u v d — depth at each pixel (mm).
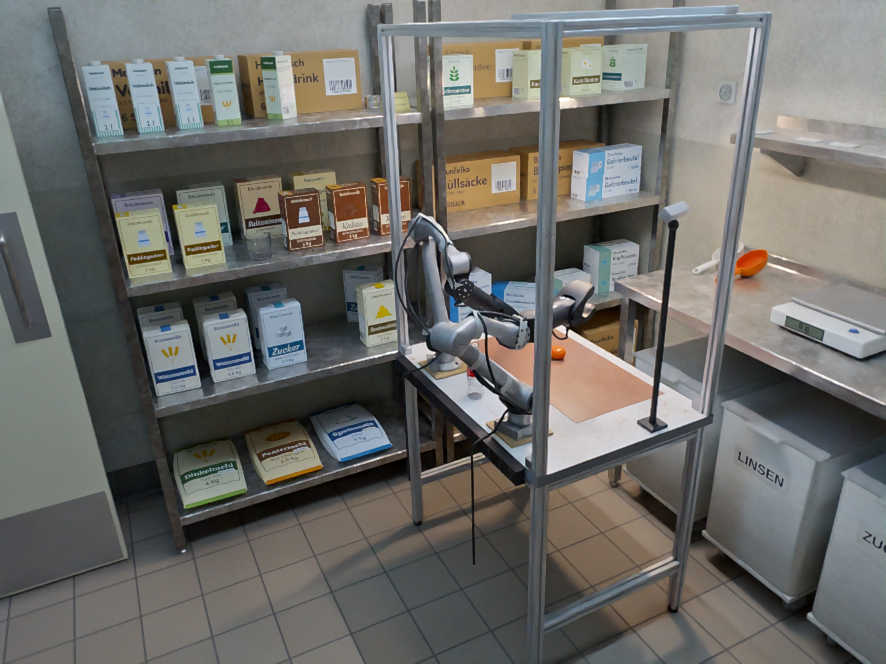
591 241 3516
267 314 2487
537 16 2050
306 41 2570
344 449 2804
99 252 2508
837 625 1985
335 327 2912
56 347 2188
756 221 2657
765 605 2271
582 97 2654
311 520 2731
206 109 2301
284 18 2508
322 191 2608
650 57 2973
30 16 2178
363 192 2481
